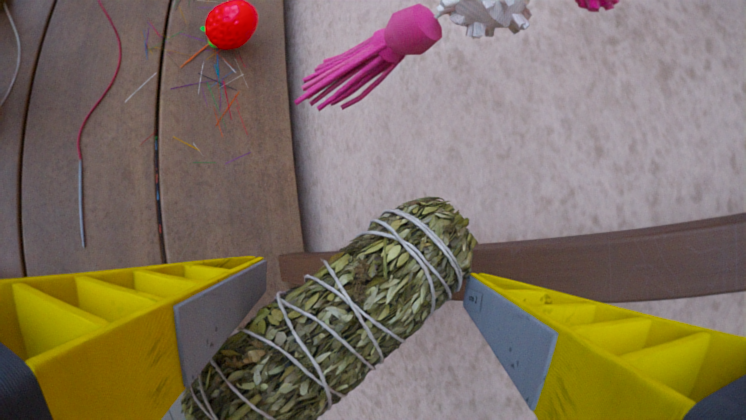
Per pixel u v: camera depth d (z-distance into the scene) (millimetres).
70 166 189
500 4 90
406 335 89
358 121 291
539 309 63
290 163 318
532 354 54
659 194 118
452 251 91
